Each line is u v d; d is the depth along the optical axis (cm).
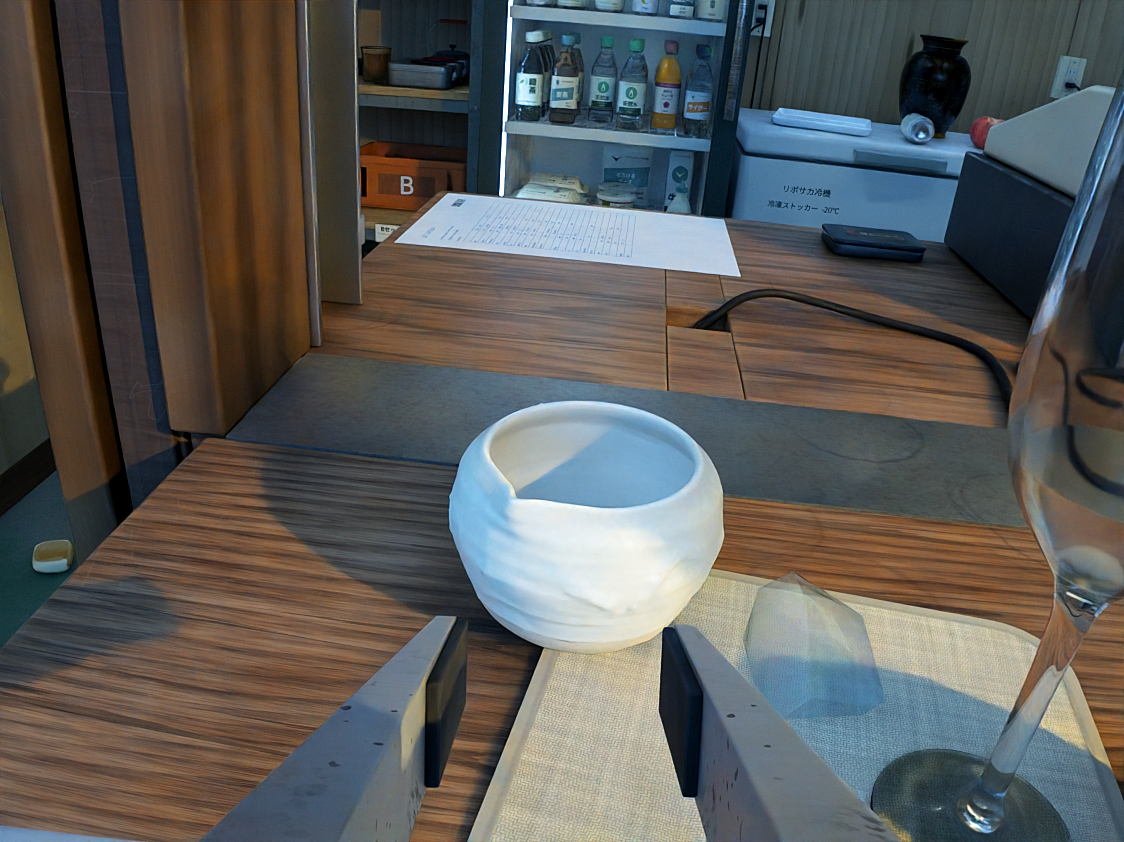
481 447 27.8
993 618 32.5
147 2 32.2
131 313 39.6
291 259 46.8
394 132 268.8
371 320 56.6
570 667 28.3
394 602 31.0
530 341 55.3
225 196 38.2
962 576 35.0
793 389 51.6
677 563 25.5
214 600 30.2
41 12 33.5
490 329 56.7
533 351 53.8
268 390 46.2
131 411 42.1
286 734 25.1
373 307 58.9
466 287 64.1
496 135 201.7
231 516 35.0
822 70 248.1
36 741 23.8
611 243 78.3
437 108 220.7
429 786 11.3
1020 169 73.4
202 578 31.3
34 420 192.5
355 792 7.7
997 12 235.4
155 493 36.0
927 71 214.8
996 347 61.5
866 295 70.3
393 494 37.5
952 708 27.7
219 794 22.9
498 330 56.6
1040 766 25.5
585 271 69.9
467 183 228.7
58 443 42.3
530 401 46.9
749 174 208.2
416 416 44.3
